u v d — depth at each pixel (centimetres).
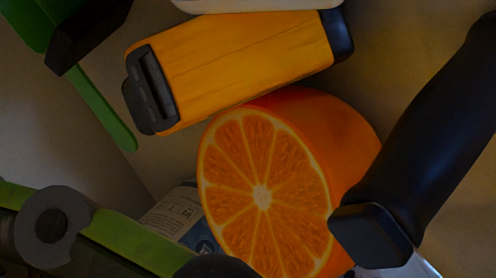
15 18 59.2
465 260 52.7
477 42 38.5
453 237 52.0
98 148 69.0
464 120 36.0
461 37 42.8
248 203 48.8
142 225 19.0
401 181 34.5
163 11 54.7
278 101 46.1
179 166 64.7
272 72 42.6
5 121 64.8
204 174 50.6
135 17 56.8
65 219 19.0
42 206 19.3
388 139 36.4
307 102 46.1
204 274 17.7
